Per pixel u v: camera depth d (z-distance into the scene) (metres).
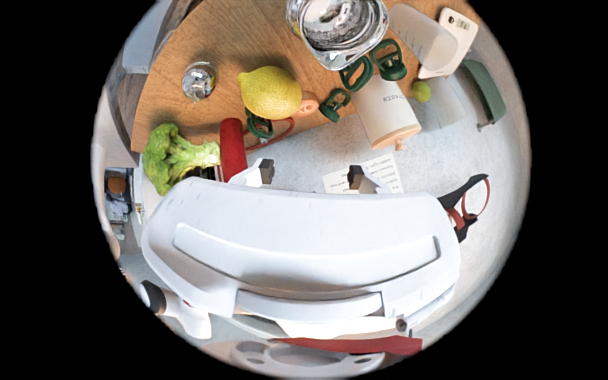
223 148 0.220
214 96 0.167
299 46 0.139
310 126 0.402
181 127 0.186
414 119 0.199
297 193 0.074
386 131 0.216
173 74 0.085
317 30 0.111
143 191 0.493
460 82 0.284
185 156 0.176
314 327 0.301
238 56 0.122
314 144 0.430
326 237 0.052
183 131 0.199
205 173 2.749
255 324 0.404
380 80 0.217
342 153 0.404
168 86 0.094
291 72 0.184
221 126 0.231
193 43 0.069
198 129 0.222
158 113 0.117
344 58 0.104
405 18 0.083
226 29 0.078
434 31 0.085
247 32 0.094
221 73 0.135
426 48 0.135
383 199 0.072
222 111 0.210
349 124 0.410
